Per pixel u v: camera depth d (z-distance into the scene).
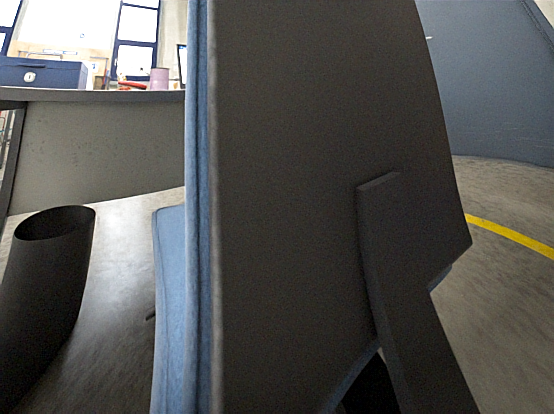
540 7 1.226
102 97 0.503
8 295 0.488
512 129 1.255
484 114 1.399
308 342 0.146
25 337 0.472
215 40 0.215
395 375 0.152
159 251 0.327
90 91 0.494
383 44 0.300
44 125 0.906
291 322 0.147
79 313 0.572
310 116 0.222
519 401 0.436
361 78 0.264
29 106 0.903
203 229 0.175
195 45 0.235
